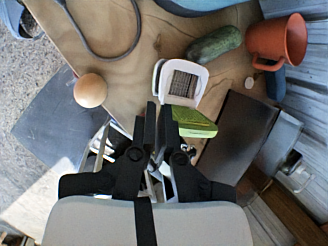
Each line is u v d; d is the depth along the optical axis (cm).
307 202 50.5
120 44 22.8
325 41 17.8
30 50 73.3
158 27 23.0
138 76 26.3
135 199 5.3
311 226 42.5
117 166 7.0
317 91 27.2
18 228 157.4
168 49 25.3
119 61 24.1
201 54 22.3
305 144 41.6
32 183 122.6
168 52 25.6
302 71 29.3
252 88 34.8
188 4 16.7
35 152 108.6
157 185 89.1
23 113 90.5
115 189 5.7
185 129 15.4
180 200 6.0
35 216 149.9
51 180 127.9
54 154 115.7
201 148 39.1
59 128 106.9
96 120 113.8
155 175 44.5
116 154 133.7
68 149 117.8
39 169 117.9
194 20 23.7
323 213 38.1
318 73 24.1
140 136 8.7
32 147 105.6
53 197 139.9
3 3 35.7
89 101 19.0
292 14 14.8
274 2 23.5
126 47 23.3
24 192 124.9
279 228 63.2
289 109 43.7
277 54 20.9
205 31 25.2
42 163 116.1
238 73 31.5
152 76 27.0
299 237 43.6
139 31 22.0
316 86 27.5
